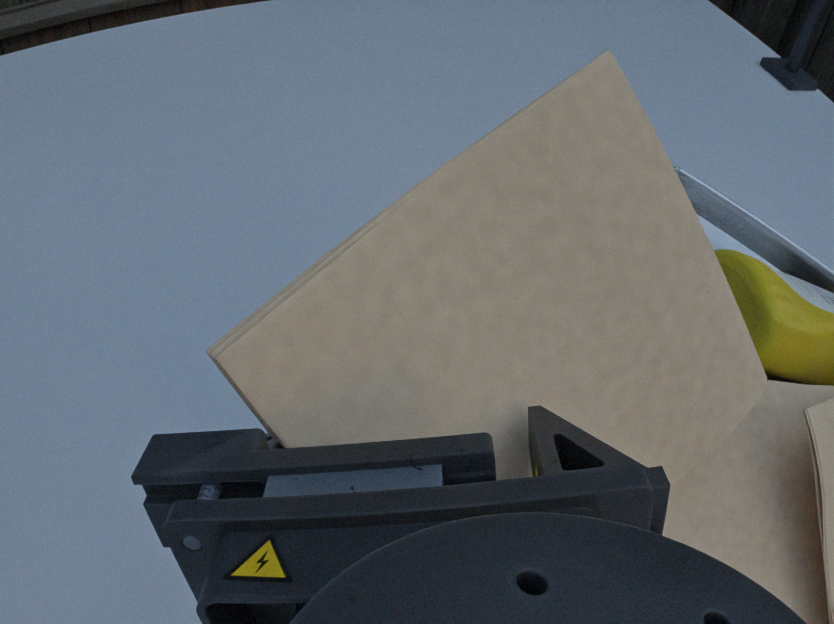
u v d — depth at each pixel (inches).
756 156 22.65
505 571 2.24
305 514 5.17
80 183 18.11
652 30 28.63
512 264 7.92
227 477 5.82
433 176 7.41
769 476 11.25
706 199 19.40
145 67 22.44
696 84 25.62
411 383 7.36
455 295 7.62
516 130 7.68
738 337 9.48
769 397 11.89
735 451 11.18
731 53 28.51
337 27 25.21
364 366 7.06
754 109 25.08
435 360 7.51
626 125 8.29
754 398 9.74
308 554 4.96
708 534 10.47
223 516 5.22
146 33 24.18
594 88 8.03
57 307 15.18
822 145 24.20
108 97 21.06
